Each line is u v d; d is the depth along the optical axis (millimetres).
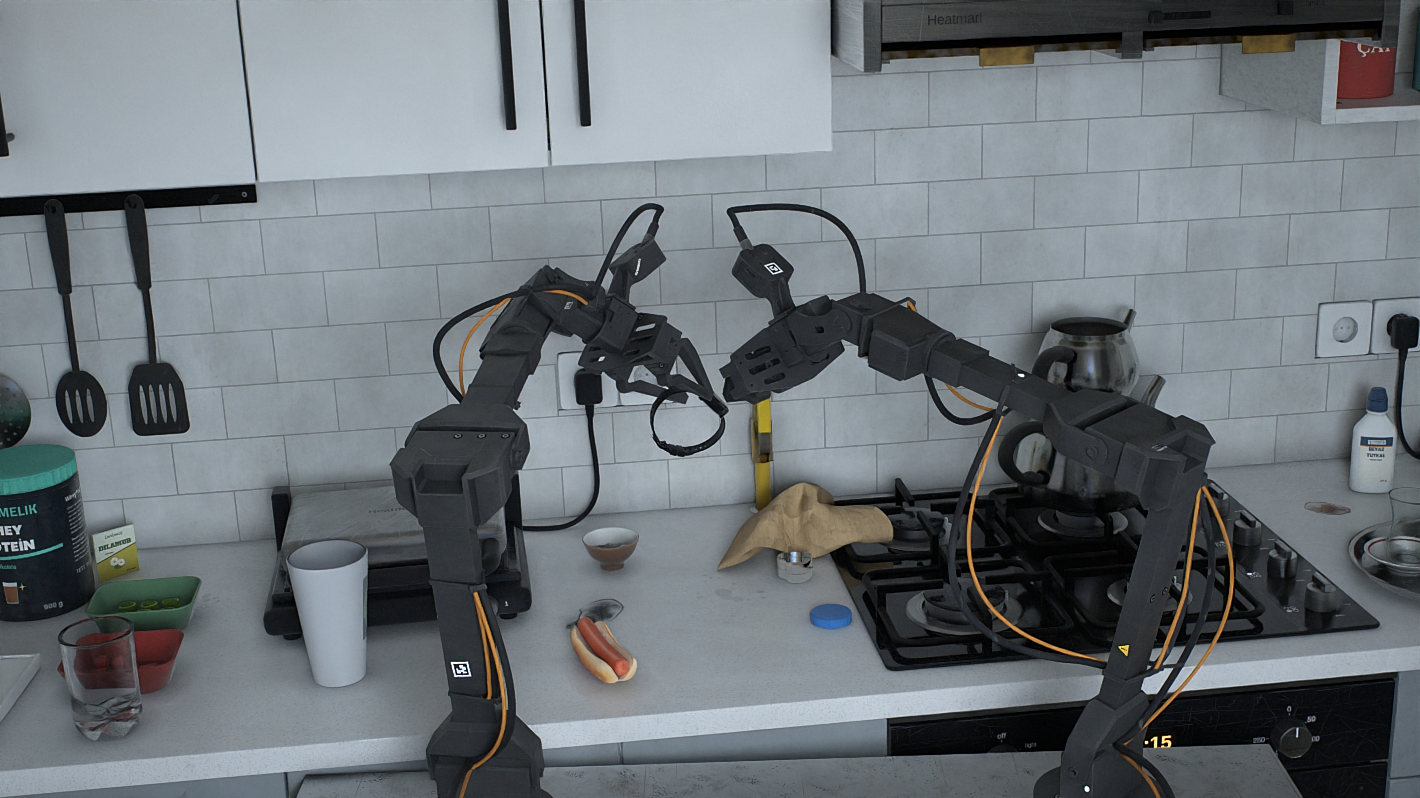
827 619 2044
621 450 2410
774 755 1905
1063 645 1967
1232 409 2507
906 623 2038
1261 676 1932
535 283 1702
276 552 2336
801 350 1690
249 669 1992
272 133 1911
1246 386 2499
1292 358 2496
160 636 2008
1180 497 1436
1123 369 2212
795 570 2171
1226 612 1576
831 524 2225
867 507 2269
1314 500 2391
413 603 2058
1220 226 2424
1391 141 2420
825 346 1676
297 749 1813
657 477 2428
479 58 1916
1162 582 1483
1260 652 1946
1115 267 2422
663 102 1955
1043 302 2424
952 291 2403
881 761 1818
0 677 1956
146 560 2324
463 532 1441
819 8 1946
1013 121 2344
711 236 2338
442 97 1923
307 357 2317
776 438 2433
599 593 2168
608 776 1807
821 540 2229
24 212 2214
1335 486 2440
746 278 1710
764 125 1977
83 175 1899
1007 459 2199
